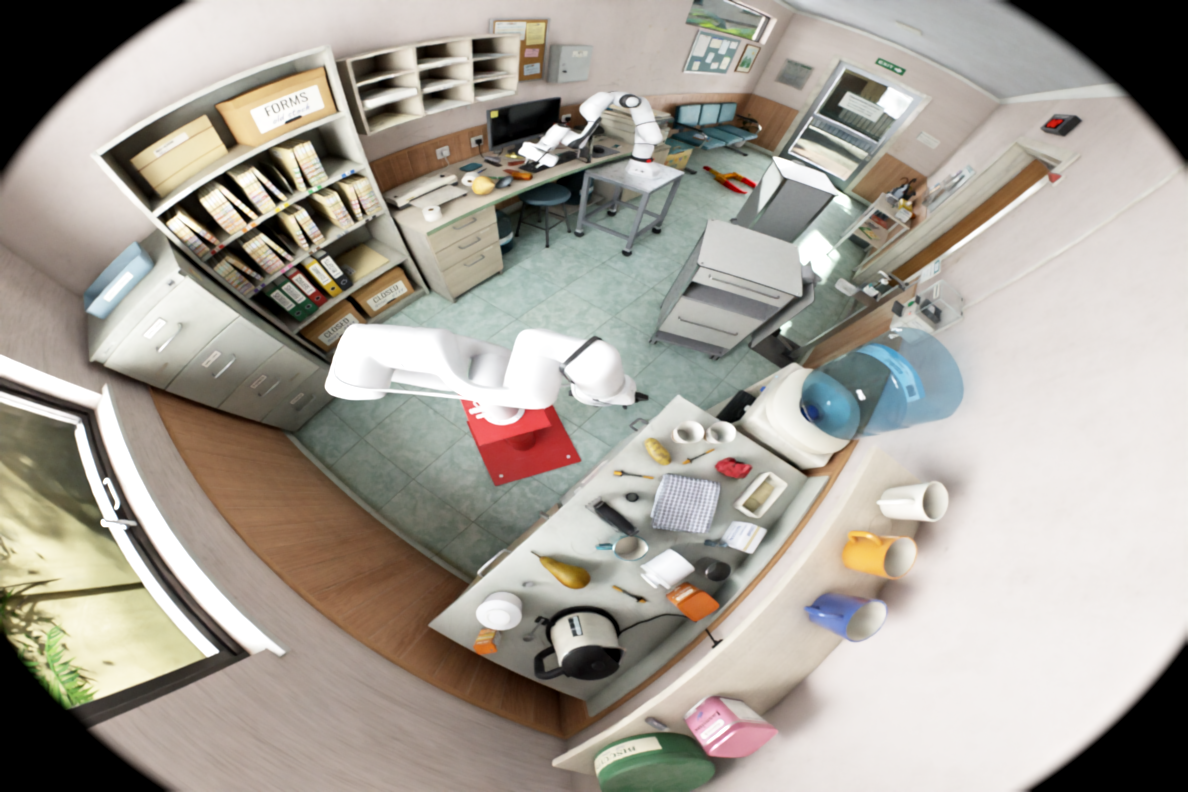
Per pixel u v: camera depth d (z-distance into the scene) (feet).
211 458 2.627
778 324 5.320
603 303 7.173
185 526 1.561
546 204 6.239
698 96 7.443
